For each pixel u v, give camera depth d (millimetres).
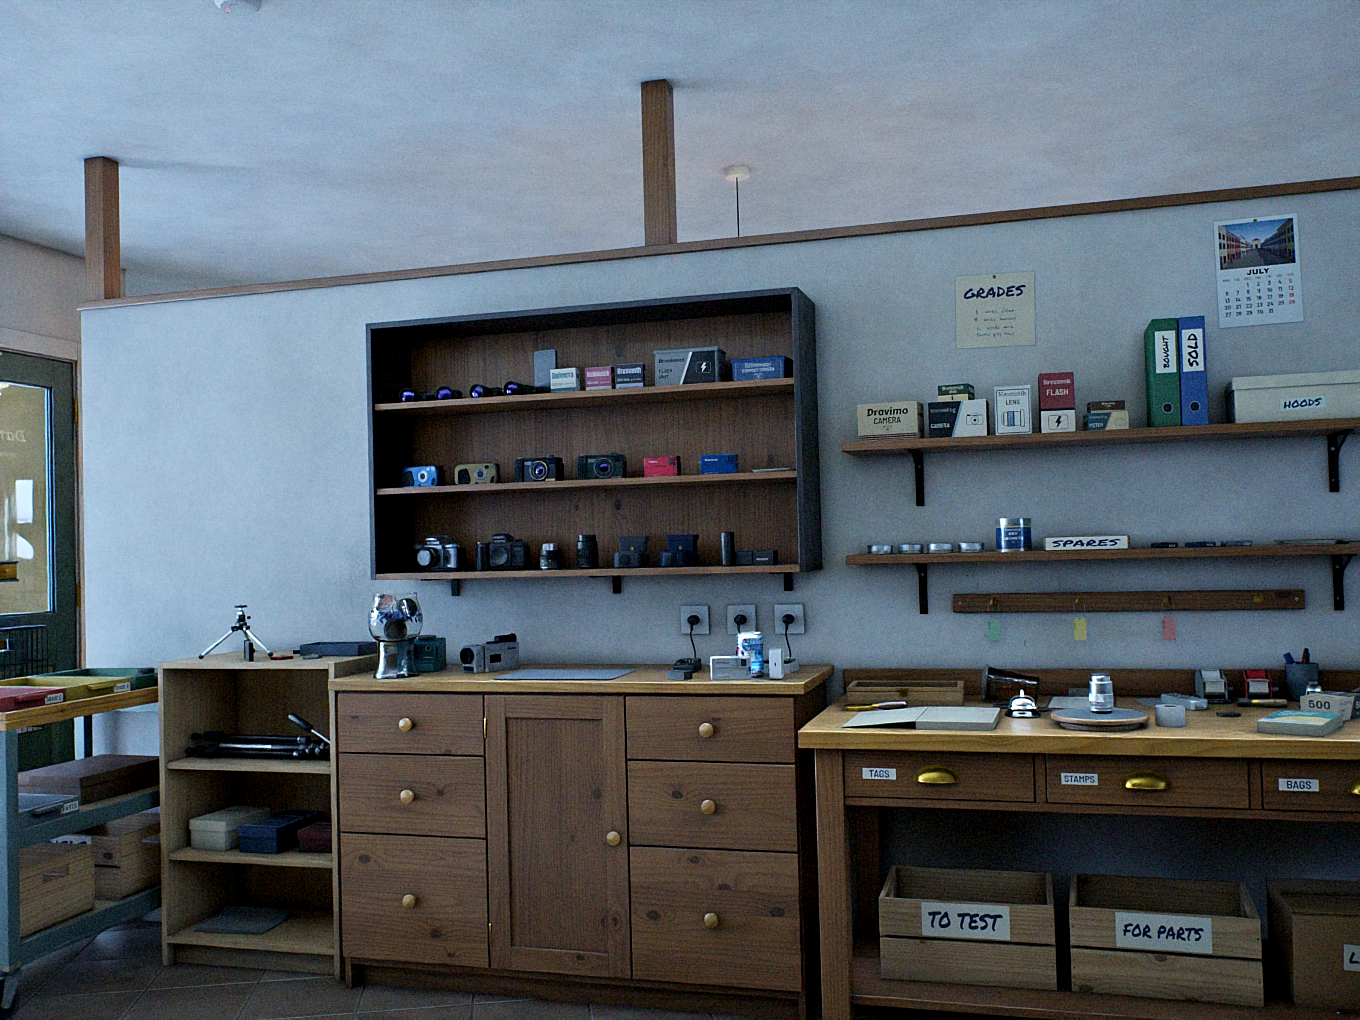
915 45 3491
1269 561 3192
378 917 3399
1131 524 3288
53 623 5463
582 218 5244
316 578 3983
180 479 4136
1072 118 4143
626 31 3343
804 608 3532
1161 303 3276
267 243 5523
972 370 3411
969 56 3582
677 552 3423
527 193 4851
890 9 3248
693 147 4340
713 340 3610
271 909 3847
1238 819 3202
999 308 3392
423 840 3365
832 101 3921
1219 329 3235
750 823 3109
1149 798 2647
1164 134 4337
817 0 3182
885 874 3455
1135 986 2781
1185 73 3761
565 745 3262
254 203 4887
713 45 3453
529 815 3287
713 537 3599
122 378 4208
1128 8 3282
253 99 3769
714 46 3460
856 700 3219
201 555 4107
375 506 3650
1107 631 3300
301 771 3571
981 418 3239
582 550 3573
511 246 5699
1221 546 3110
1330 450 3151
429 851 3359
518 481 3602
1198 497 3242
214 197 4791
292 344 4023
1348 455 3144
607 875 3214
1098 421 3166
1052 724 2816
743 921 3110
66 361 5583
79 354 5636
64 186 4597
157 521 4158
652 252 3667
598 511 3701
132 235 5323
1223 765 2606
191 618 4114
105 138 4083
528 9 3189
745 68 3627
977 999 2787
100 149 4192
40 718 3319
